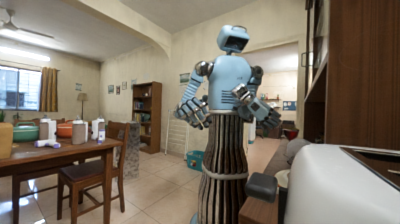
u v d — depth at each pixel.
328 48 0.238
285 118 6.081
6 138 0.771
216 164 0.911
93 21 2.993
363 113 0.212
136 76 4.209
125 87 4.529
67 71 4.858
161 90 3.534
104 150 1.173
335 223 0.055
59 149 0.965
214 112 0.935
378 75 0.204
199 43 2.946
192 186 1.983
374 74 0.206
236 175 0.883
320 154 0.111
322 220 0.059
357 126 0.215
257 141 5.222
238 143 0.940
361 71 0.214
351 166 0.086
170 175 2.297
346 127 0.222
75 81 5.039
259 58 4.756
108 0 2.278
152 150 3.360
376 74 0.205
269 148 4.243
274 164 0.607
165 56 3.409
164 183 2.042
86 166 1.388
